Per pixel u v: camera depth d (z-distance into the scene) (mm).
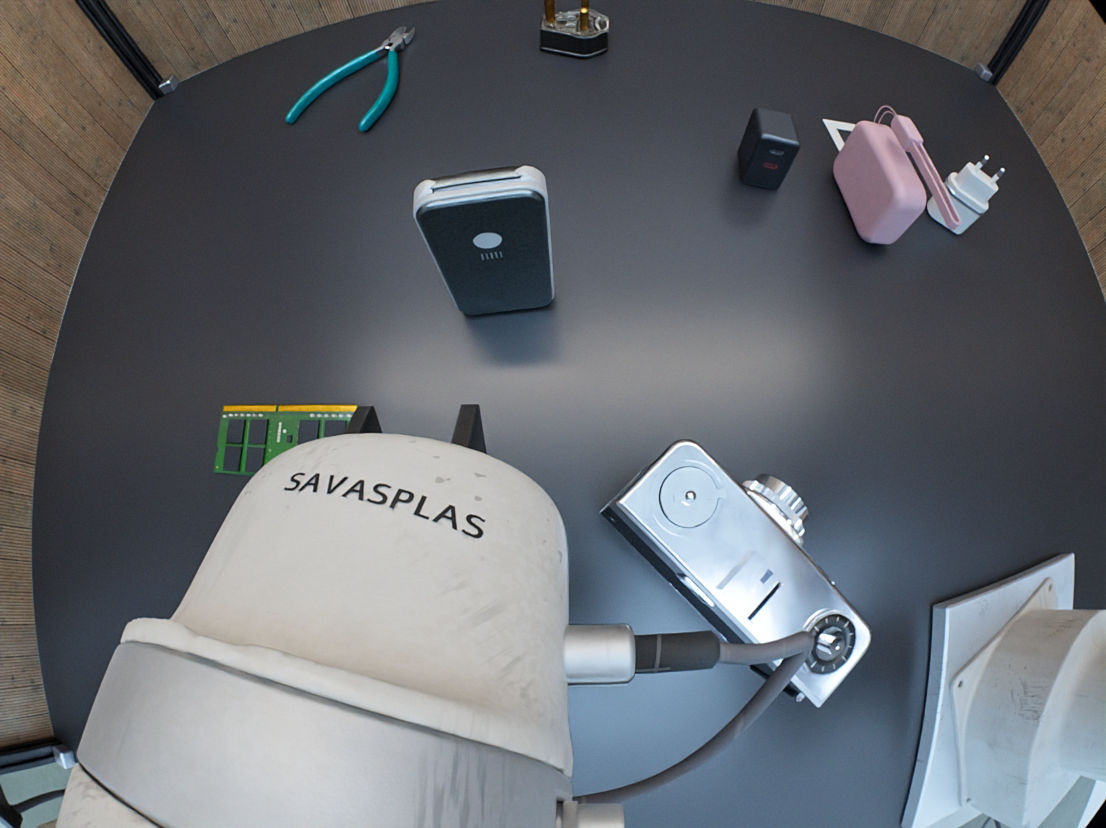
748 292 279
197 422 286
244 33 376
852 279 276
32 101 219
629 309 281
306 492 76
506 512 82
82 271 342
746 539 166
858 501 242
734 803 204
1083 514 212
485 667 59
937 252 277
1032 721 118
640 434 263
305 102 347
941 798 165
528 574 75
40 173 264
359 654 54
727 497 171
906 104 319
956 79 334
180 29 336
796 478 249
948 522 232
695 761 84
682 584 199
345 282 301
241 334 299
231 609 58
